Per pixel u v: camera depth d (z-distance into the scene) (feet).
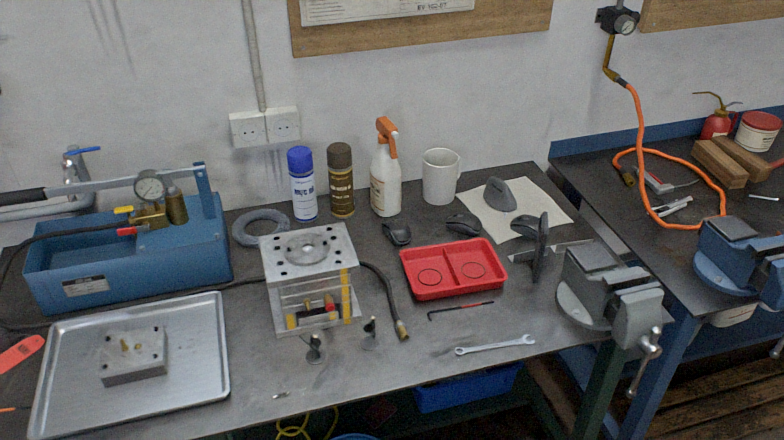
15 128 4.437
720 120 6.151
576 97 5.755
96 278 4.287
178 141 4.866
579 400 7.087
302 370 3.995
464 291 4.533
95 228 4.387
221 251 4.460
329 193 5.609
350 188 5.133
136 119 4.656
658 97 6.053
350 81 4.979
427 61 5.070
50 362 3.997
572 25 5.261
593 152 6.200
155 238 4.384
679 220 5.296
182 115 4.743
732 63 6.060
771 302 4.258
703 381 7.128
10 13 3.979
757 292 4.549
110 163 4.814
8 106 4.330
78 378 3.924
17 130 4.450
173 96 4.630
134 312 4.348
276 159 5.227
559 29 5.248
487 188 5.510
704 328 7.272
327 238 4.216
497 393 6.466
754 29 5.874
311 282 3.972
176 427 3.655
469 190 5.644
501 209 5.361
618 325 3.966
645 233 5.150
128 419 3.651
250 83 4.743
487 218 5.304
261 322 4.332
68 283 4.245
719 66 6.035
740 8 5.500
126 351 3.910
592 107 5.886
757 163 5.735
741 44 5.943
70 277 4.221
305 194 5.051
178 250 4.344
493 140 5.783
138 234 4.420
